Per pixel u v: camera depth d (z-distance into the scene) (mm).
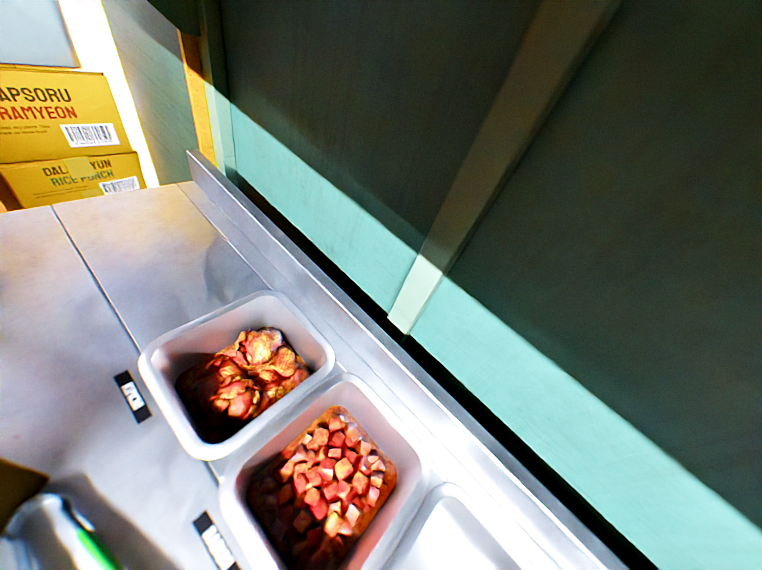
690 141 189
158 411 281
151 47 555
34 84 616
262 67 439
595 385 300
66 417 259
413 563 328
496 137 240
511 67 213
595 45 199
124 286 357
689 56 175
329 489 318
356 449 357
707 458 259
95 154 759
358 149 380
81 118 698
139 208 449
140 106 743
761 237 186
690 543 303
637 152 207
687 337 233
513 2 218
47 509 220
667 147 197
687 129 188
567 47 189
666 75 184
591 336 282
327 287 374
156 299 357
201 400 344
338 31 327
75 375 282
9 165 664
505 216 289
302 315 398
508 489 290
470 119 273
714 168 187
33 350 286
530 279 299
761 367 211
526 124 222
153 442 264
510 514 306
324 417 378
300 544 282
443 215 305
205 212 484
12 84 596
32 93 621
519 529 302
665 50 180
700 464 265
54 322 308
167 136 703
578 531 263
